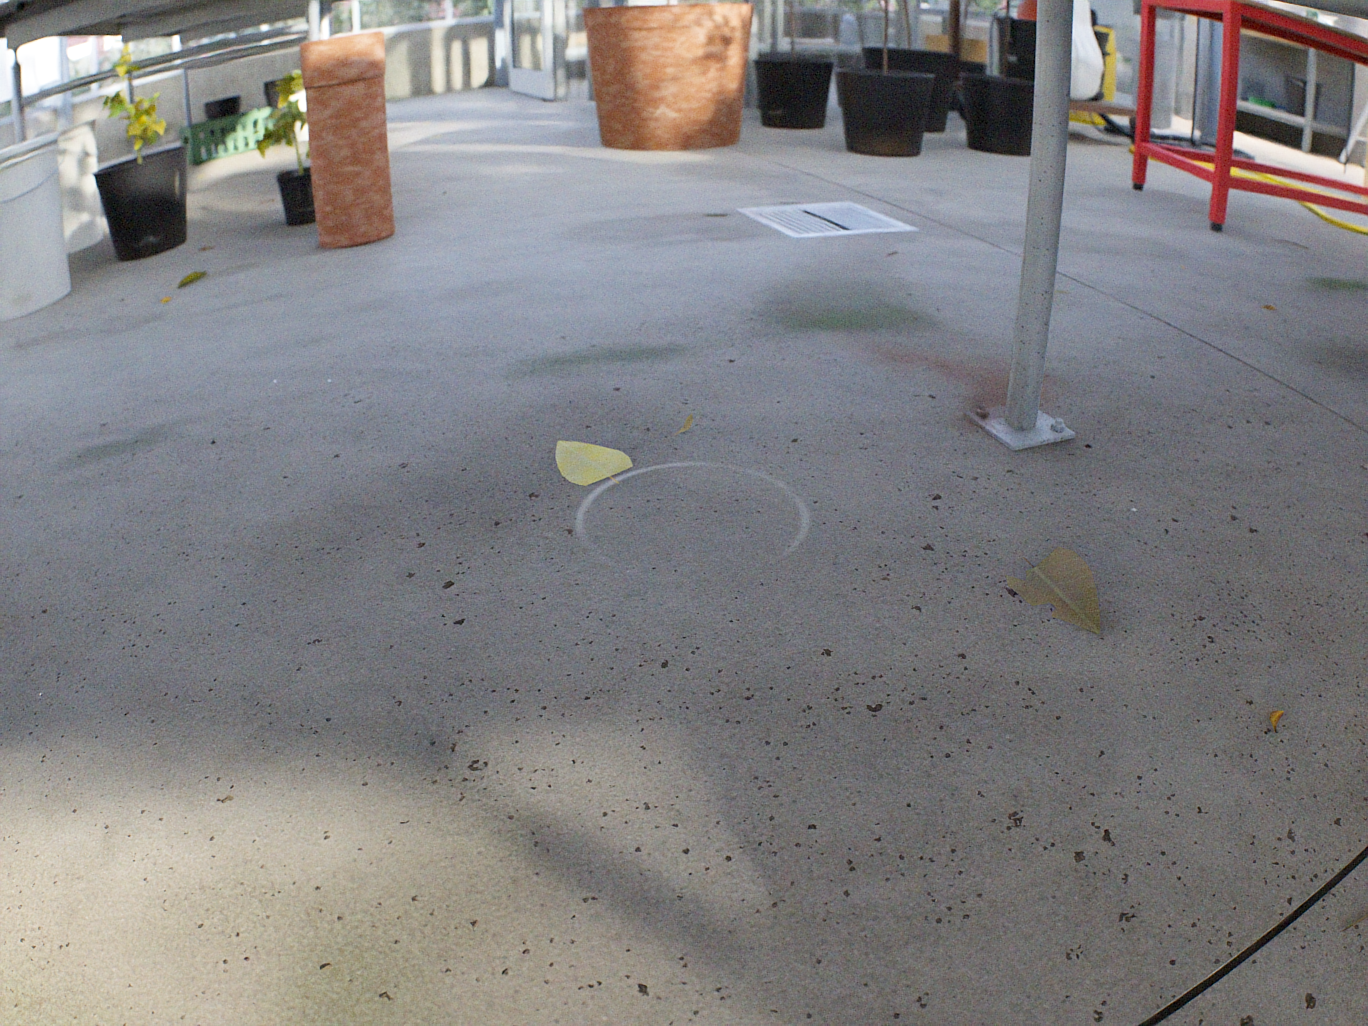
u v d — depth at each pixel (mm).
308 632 591
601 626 603
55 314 1373
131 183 1581
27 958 325
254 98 4823
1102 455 815
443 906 404
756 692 547
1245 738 484
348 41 1371
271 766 478
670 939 393
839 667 566
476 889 415
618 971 376
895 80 2225
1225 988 336
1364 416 918
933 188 1961
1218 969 349
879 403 911
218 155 3248
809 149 2438
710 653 579
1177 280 1385
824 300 1202
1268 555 660
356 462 810
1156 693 529
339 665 562
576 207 1750
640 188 1910
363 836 439
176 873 399
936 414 889
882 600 626
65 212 1840
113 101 1542
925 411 895
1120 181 2289
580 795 473
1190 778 462
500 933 392
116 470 807
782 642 588
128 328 1236
